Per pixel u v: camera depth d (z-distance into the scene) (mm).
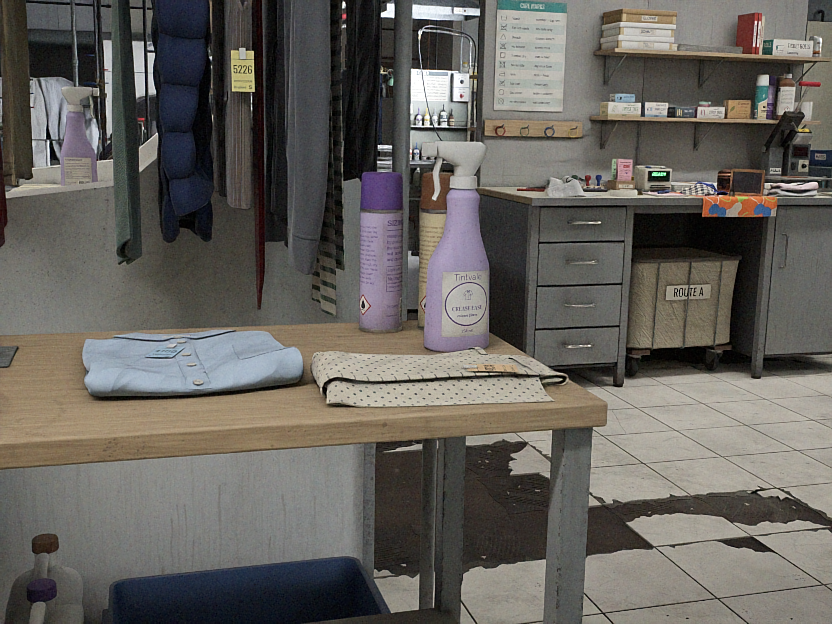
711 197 4560
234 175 1535
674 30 5172
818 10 7487
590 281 4502
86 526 2013
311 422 1021
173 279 1971
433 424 1058
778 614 2485
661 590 2602
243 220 1989
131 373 1085
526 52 4965
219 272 1994
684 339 4803
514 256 4577
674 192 4874
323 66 1499
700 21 5204
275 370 1130
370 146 1709
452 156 1305
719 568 2740
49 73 10858
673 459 3639
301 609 2084
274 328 1474
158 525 2055
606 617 2455
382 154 12060
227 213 1977
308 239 1565
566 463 1126
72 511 2000
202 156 1587
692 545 2888
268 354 1156
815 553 2850
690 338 4823
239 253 1999
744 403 4407
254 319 2032
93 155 2537
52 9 10750
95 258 1923
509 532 2969
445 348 1338
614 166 4941
